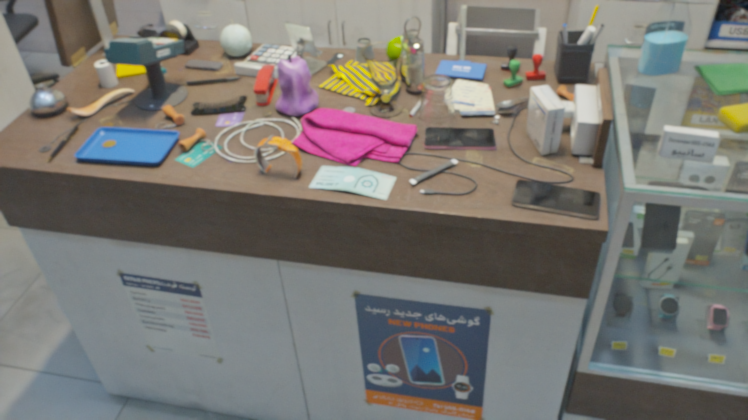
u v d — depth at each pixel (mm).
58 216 1426
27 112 1490
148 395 1907
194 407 1894
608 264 1229
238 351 1654
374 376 1595
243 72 1578
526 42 3137
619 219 1155
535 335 1373
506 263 1229
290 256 1347
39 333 2151
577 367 1443
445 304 1368
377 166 1269
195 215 1328
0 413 1919
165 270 1501
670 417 1485
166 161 1313
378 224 1235
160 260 1481
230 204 1286
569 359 1399
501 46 3177
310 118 1320
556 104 1217
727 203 1086
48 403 1938
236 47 1622
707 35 2457
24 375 2022
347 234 1270
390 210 1176
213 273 1470
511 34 2774
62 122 1449
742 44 2459
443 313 1388
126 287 1576
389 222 1225
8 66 2692
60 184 1356
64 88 1572
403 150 1287
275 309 1508
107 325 1708
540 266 1215
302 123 1319
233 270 1448
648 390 1440
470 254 1234
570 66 1455
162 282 1532
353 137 1305
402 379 1577
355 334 1504
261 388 1746
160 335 1682
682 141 1139
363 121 1331
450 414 1631
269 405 1795
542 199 1154
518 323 1360
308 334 1543
